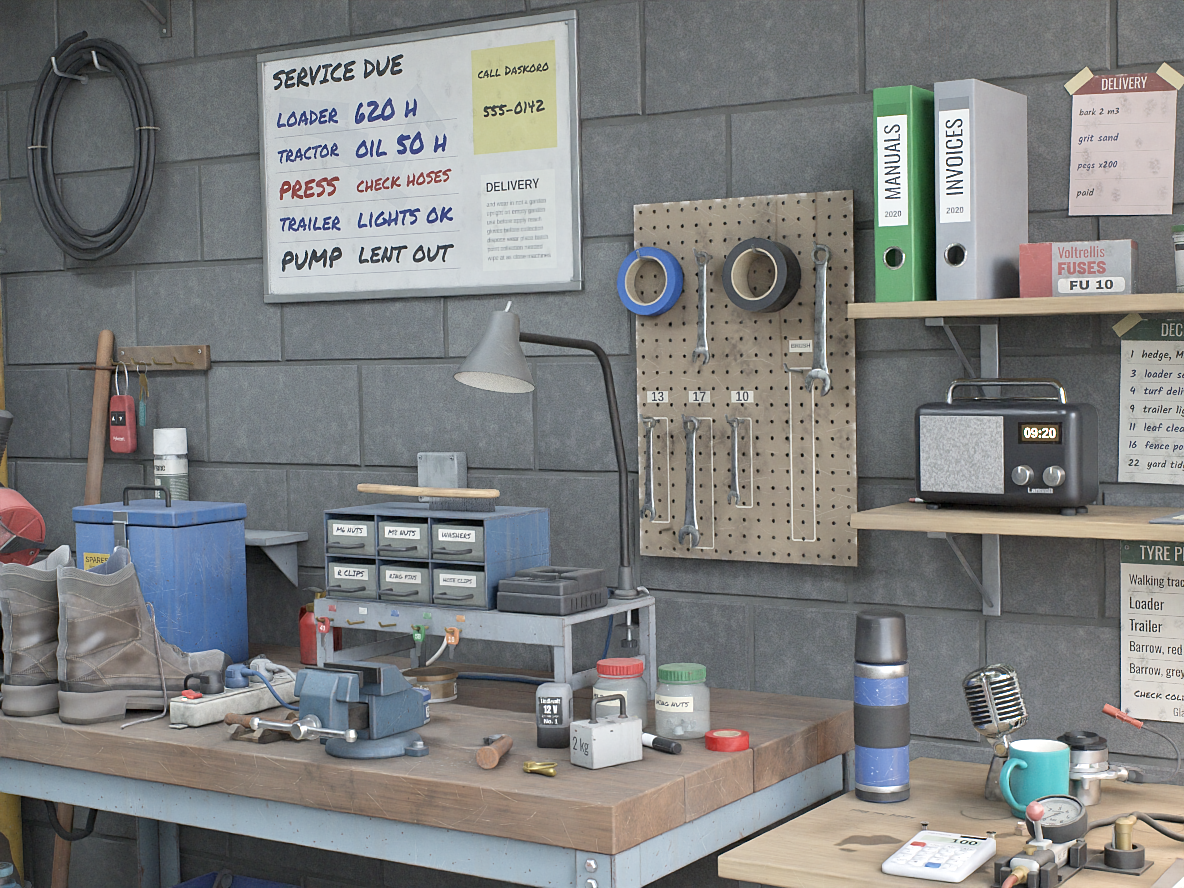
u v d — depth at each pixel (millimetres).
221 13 3608
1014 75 2740
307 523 3562
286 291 3545
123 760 2775
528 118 3213
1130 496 2681
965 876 2214
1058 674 2758
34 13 3904
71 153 3865
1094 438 2564
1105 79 2663
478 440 3325
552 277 3205
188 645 3286
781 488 2966
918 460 2680
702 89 3031
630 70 3104
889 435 2885
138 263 3776
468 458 3340
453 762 2544
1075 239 2705
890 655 2577
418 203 3357
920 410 2676
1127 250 2478
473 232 3293
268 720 2715
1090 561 2720
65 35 3854
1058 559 2747
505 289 3257
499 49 3238
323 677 2542
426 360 3386
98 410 3788
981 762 2833
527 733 2724
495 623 2811
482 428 3318
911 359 2857
